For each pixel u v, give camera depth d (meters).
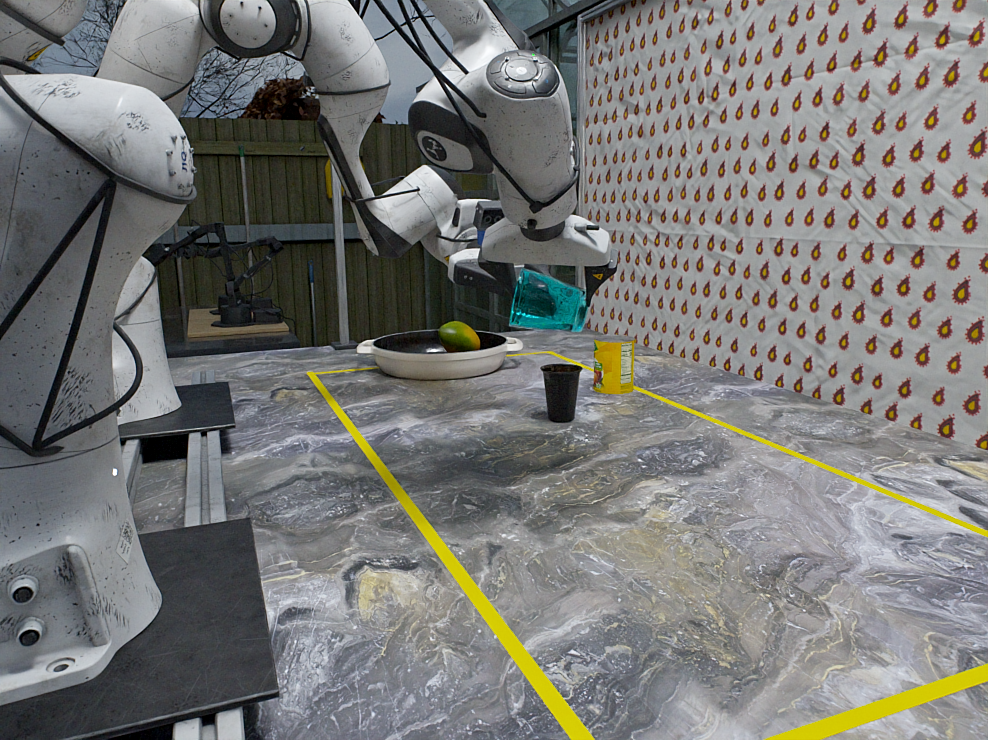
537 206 0.793
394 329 5.305
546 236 0.867
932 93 1.085
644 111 1.779
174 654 0.514
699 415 1.244
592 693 0.539
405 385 1.482
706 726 0.503
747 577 0.703
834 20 1.237
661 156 1.729
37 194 0.440
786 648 0.590
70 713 0.455
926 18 1.084
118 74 0.975
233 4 0.927
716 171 1.550
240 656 0.510
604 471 0.988
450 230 1.223
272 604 0.666
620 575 0.710
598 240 0.887
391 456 1.059
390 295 5.251
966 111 1.039
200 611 0.568
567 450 1.075
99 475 0.518
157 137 0.461
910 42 1.111
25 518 0.484
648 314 1.836
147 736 0.501
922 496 0.891
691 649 0.591
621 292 1.947
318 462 1.038
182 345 2.874
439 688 0.547
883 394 1.208
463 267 1.104
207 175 4.667
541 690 0.543
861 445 1.081
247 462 1.042
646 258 1.824
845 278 1.261
